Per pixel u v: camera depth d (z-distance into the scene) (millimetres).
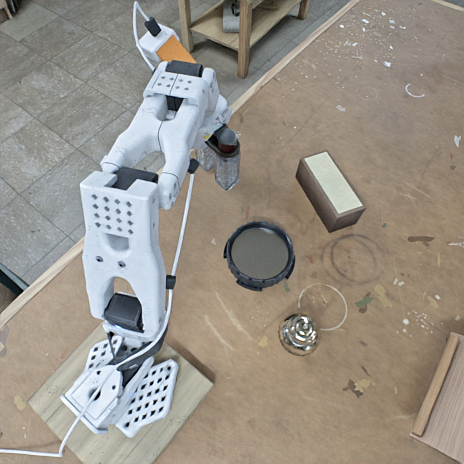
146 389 389
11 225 1397
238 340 448
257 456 388
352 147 599
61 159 1554
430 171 576
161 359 421
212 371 431
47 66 1856
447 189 559
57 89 1767
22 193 1469
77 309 466
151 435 383
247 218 533
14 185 1488
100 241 270
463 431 346
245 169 577
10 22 2068
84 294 476
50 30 2016
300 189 558
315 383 425
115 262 279
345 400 415
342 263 498
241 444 394
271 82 674
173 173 279
